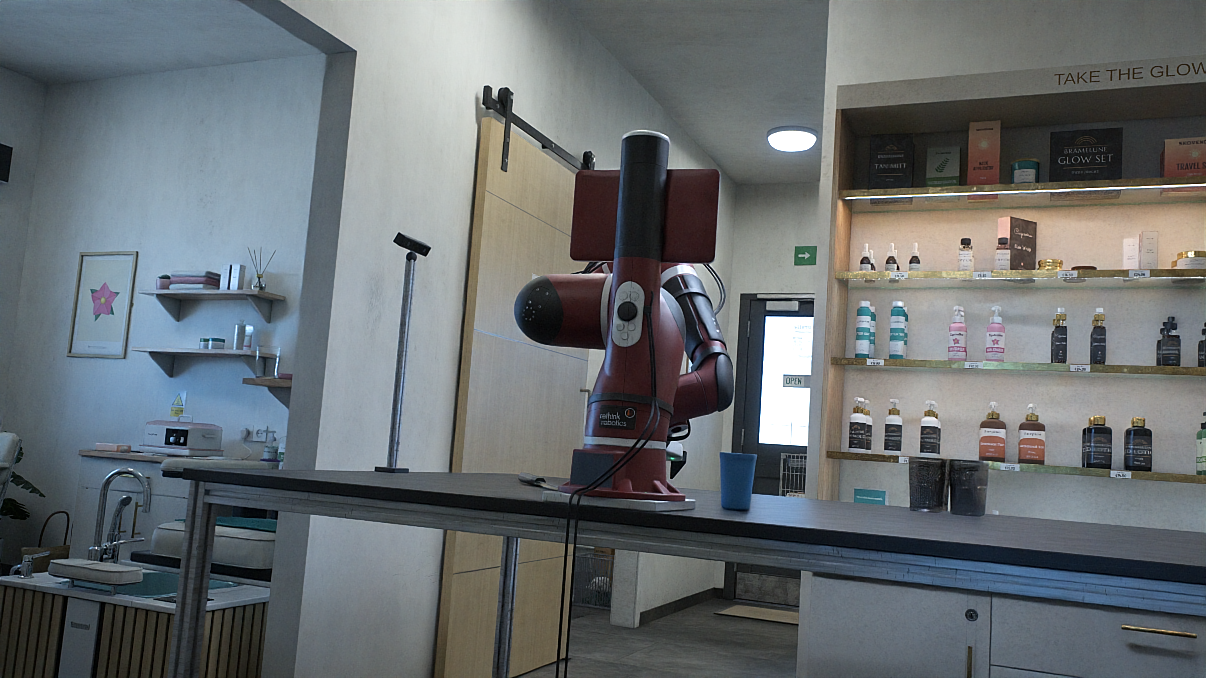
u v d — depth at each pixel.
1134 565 1.222
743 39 4.582
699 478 6.352
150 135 5.532
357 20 3.032
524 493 1.798
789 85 5.096
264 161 5.178
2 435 4.804
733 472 1.725
